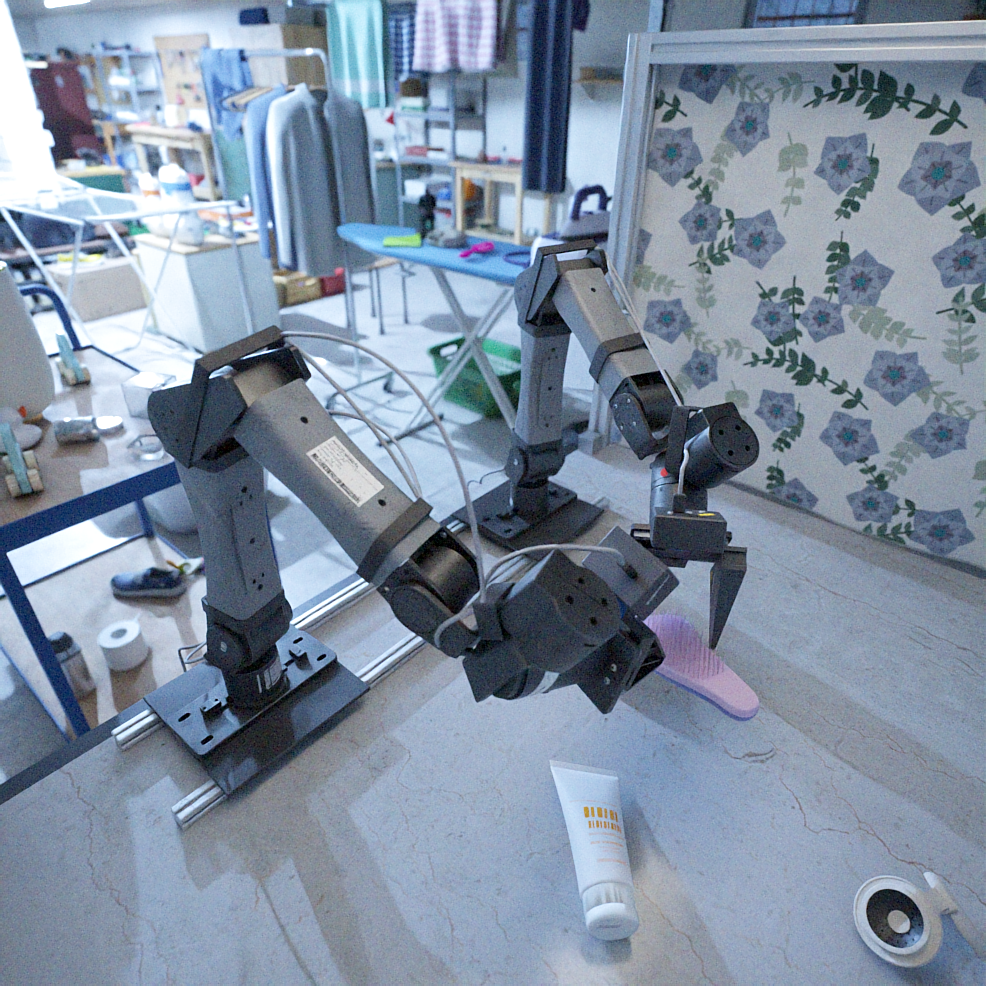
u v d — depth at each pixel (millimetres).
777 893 617
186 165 9837
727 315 1142
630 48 1019
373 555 503
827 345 1054
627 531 1118
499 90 5924
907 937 562
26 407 1329
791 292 1064
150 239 3865
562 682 527
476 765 729
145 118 9479
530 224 6276
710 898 612
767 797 701
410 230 2771
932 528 1057
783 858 645
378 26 3247
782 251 1045
